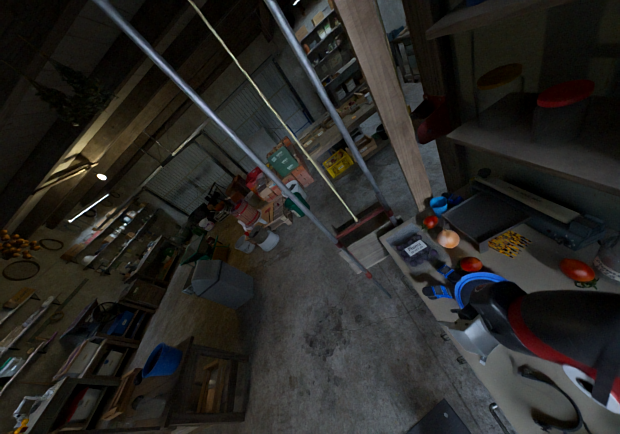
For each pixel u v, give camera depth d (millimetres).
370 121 3857
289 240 2962
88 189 3769
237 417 1648
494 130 535
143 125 3337
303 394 1533
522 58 512
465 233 732
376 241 1174
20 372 2894
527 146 453
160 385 1525
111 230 5015
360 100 2580
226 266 2573
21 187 2029
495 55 564
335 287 1967
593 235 546
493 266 684
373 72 581
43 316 3359
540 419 458
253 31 4159
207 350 1763
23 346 3038
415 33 712
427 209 977
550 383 469
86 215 4688
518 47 505
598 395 201
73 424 995
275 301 2341
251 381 1871
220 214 5383
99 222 4693
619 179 327
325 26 4428
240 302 2613
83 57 1454
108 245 4767
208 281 2261
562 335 209
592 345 188
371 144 2807
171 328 3435
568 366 216
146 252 5307
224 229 4995
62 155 1935
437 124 837
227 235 4611
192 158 5736
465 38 608
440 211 863
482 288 319
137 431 1175
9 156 1693
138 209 5972
